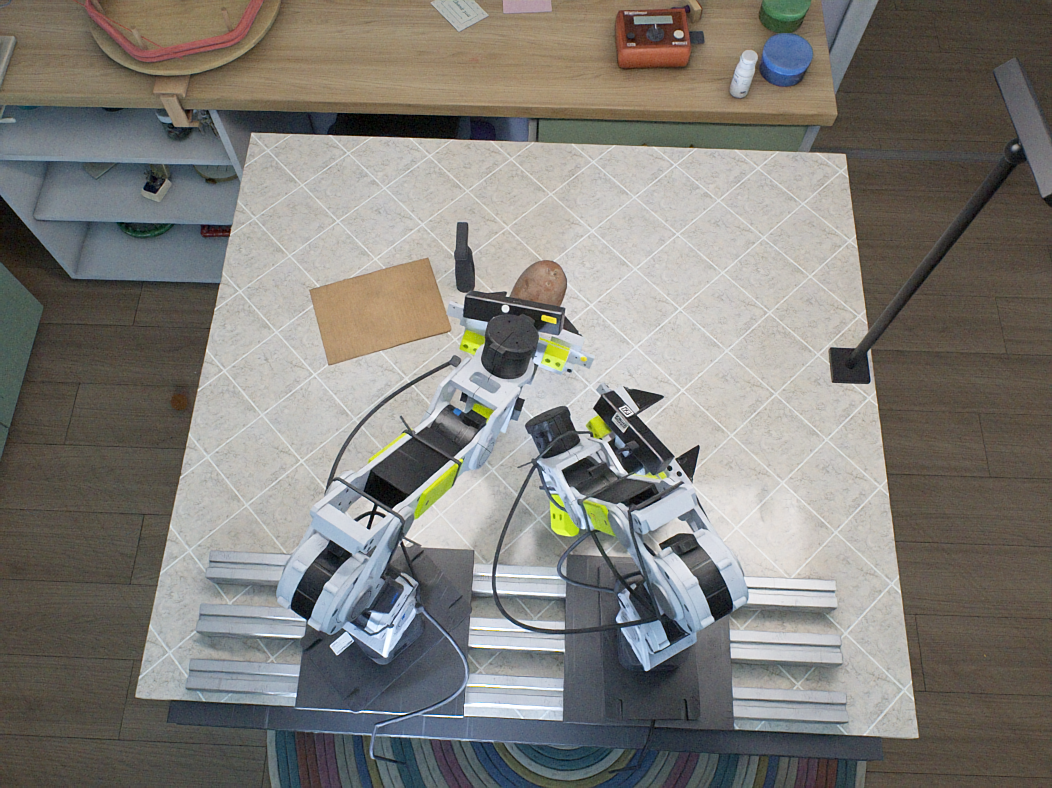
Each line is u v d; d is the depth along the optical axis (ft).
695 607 2.805
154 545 7.478
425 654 4.051
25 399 8.024
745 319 4.904
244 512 4.483
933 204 8.805
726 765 6.750
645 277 5.016
